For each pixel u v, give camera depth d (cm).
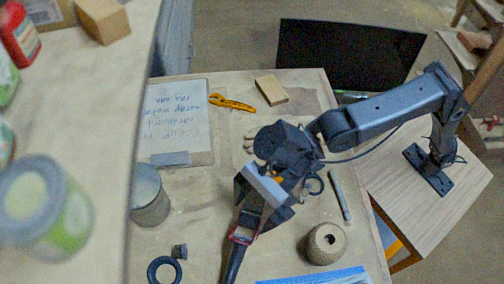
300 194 70.8
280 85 88.0
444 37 170.6
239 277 59.6
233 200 69.4
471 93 150.6
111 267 18.4
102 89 27.5
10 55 27.4
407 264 74.9
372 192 78.1
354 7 287.6
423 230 71.9
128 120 25.4
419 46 170.0
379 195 77.6
